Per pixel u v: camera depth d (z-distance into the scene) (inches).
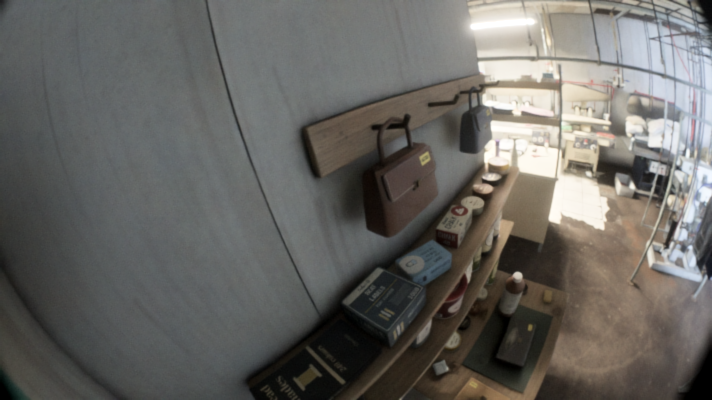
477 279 28.81
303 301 15.89
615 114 90.73
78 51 4.60
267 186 12.78
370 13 15.11
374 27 15.63
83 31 4.42
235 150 11.22
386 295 16.38
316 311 16.94
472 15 130.00
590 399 22.44
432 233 24.52
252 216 12.46
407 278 18.60
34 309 3.35
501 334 30.54
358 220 18.09
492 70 155.99
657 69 45.44
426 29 20.01
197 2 7.93
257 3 9.95
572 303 52.29
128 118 7.35
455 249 21.44
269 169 12.68
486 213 24.80
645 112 58.42
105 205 7.11
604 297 45.86
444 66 23.13
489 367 26.35
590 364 31.41
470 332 33.39
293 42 11.96
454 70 24.84
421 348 22.59
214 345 11.61
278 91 12.10
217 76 9.77
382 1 15.63
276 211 13.41
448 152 26.32
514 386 21.70
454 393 24.85
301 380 12.69
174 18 7.48
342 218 16.95
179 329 10.04
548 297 31.65
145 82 7.51
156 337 9.04
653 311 25.60
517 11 105.58
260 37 10.66
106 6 4.80
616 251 56.79
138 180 8.17
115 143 7.12
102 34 5.25
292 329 15.63
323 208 15.66
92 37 4.91
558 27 98.50
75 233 5.98
